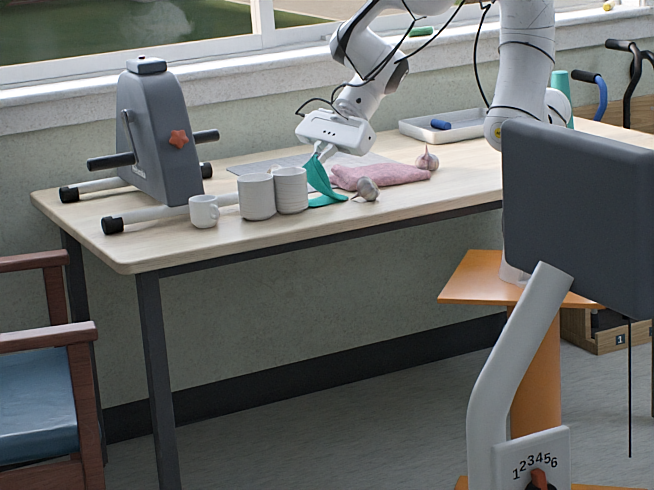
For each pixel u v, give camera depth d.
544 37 2.646
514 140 1.535
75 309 3.342
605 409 3.624
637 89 4.156
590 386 3.780
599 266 1.432
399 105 3.793
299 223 2.865
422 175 3.145
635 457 3.337
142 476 3.423
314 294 3.812
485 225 4.019
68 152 3.396
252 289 3.720
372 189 2.981
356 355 3.918
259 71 3.561
